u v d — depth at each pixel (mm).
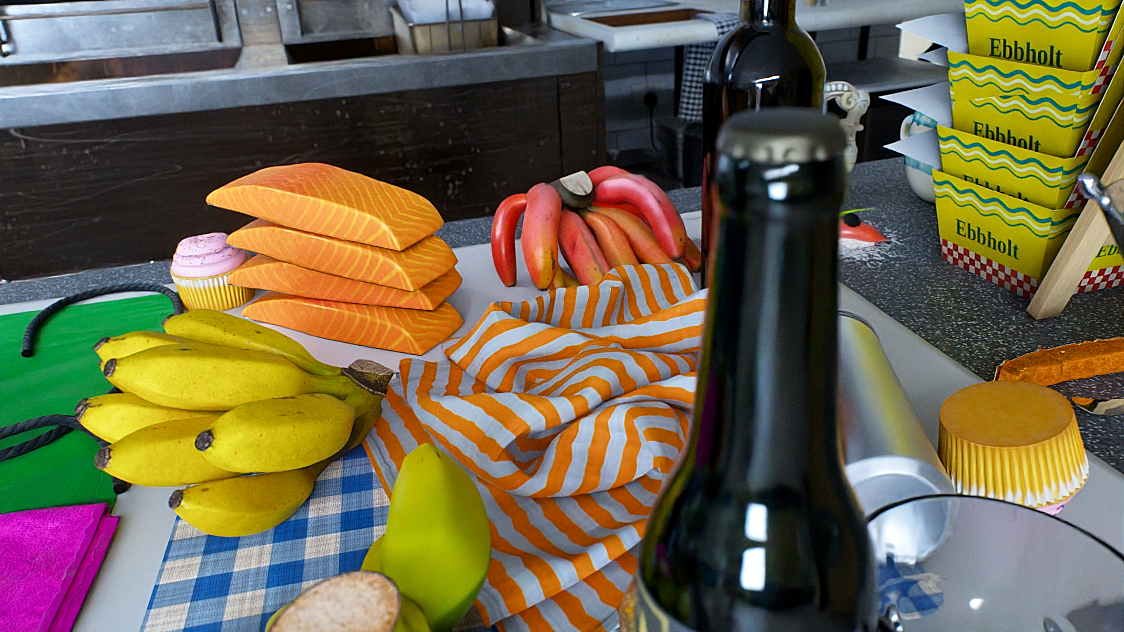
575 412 447
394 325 604
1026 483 390
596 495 438
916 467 369
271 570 411
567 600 380
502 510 436
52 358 630
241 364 422
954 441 404
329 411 425
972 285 688
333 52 2145
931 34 679
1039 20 601
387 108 1814
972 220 690
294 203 597
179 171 1742
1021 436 389
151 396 406
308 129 1784
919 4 2072
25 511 446
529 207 653
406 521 310
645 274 649
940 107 704
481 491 448
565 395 463
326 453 425
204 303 689
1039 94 606
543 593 373
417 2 2130
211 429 383
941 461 421
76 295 723
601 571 391
